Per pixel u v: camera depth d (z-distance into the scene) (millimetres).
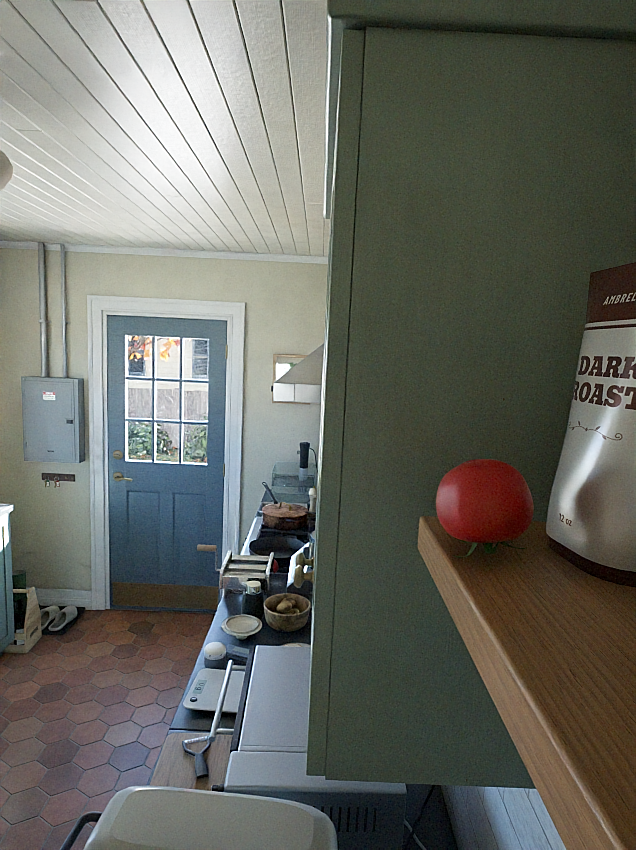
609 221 474
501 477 338
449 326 487
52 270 3366
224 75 1174
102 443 3510
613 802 163
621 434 324
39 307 3354
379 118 461
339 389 497
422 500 510
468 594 304
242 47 1061
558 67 456
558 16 439
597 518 334
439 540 390
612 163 467
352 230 477
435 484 508
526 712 214
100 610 3668
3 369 3456
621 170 467
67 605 3664
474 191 470
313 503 3004
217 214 2405
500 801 808
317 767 554
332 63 512
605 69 456
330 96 578
